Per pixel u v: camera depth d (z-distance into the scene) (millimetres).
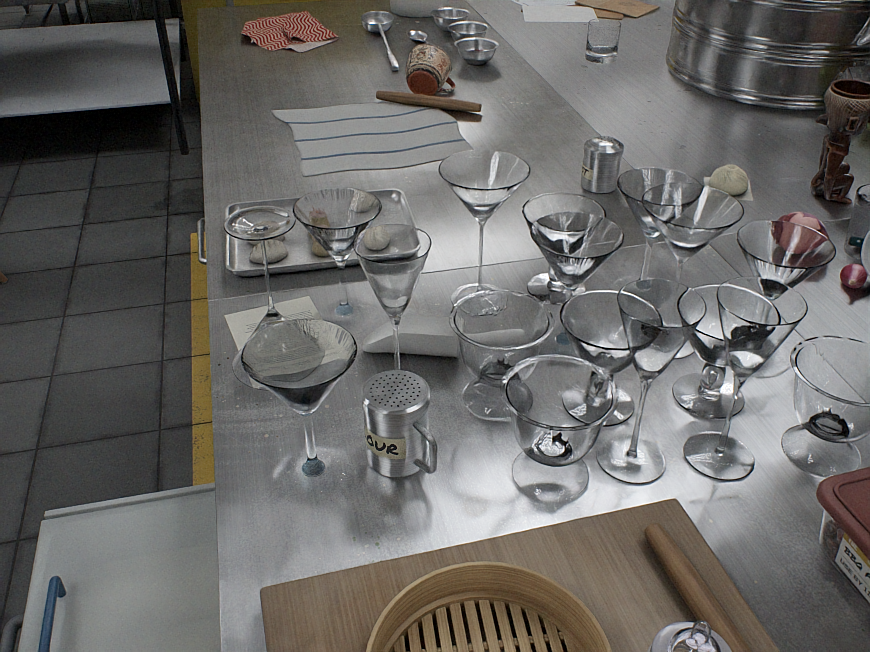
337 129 1754
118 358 2421
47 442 2138
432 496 924
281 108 1850
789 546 869
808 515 903
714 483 940
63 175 3396
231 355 1129
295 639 750
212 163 1619
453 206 1477
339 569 844
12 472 2052
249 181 1556
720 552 862
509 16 2433
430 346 1090
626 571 811
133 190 3288
